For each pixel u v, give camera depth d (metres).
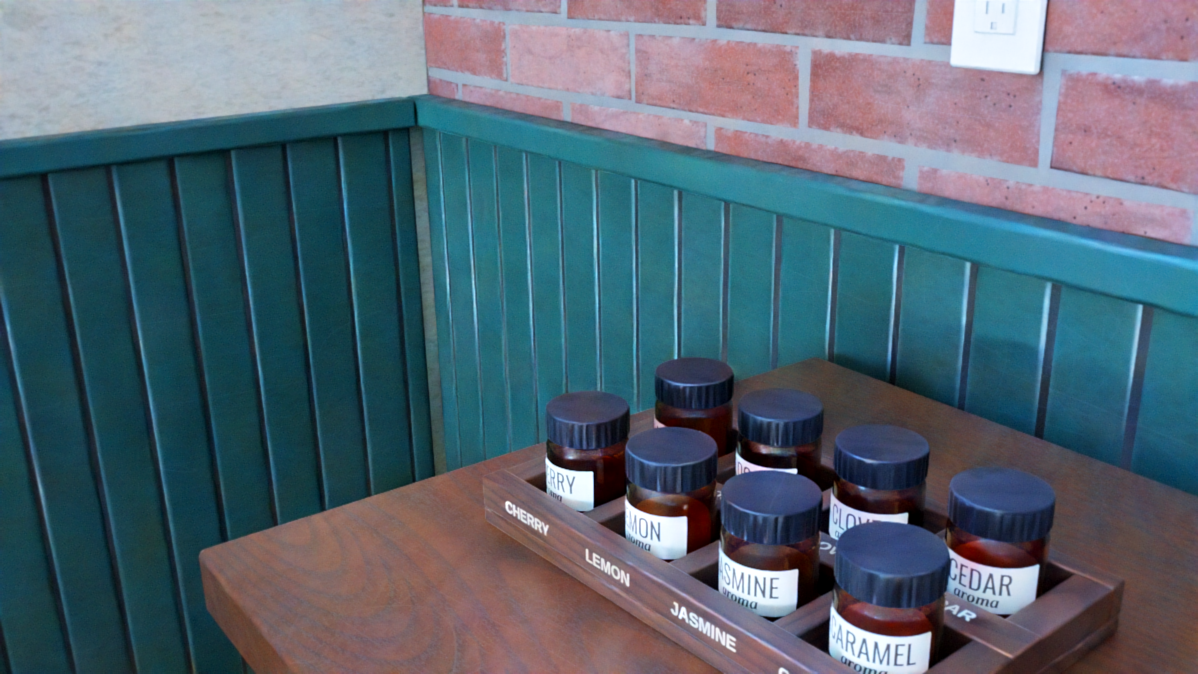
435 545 0.659
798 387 0.872
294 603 0.605
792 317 0.985
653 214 1.109
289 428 1.439
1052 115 0.766
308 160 1.363
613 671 0.544
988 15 0.776
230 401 1.384
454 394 1.539
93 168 1.224
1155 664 0.540
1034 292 0.788
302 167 1.361
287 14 1.315
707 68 1.024
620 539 0.601
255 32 1.299
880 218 0.854
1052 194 0.777
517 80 1.275
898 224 0.841
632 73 1.114
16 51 1.163
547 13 1.207
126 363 1.298
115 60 1.220
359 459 1.511
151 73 1.245
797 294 0.974
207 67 1.278
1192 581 0.607
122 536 1.348
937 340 0.864
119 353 1.291
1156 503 0.688
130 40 1.224
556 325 1.294
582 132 1.143
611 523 0.627
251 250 1.349
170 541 1.386
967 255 0.798
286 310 1.395
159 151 1.237
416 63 1.426
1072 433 0.788
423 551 0.653
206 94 1.285
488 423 1.479
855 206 0.871
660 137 1.096
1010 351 0.814
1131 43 0.710
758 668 0.518
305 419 1.448
